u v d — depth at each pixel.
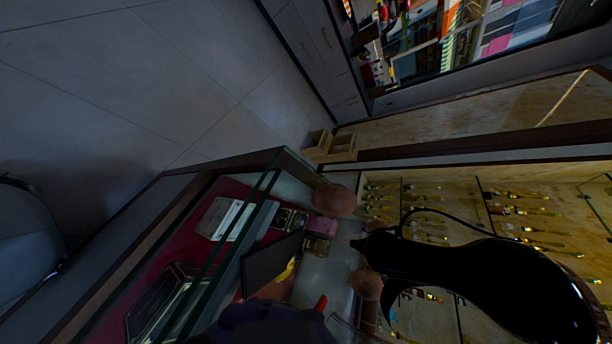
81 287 0.274
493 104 1.233
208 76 0.924
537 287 0.143
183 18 0.837
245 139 1.102
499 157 0.977
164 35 0.769
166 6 0.781
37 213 0.373
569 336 0.127
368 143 1.680
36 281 0.364
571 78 1.065
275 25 1.339
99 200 0.588
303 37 1.336
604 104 0.885
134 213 0.456
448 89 1.866
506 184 1.096
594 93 0.943
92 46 0.593
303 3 1.135
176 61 0.802
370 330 0.377
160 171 0.731
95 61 0.597
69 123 0.545
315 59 1.483
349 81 1.611
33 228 0.362
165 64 0.766
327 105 1.975
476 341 0.766
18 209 0.350
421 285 0.223
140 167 0.679
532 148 0.925
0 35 0.461
